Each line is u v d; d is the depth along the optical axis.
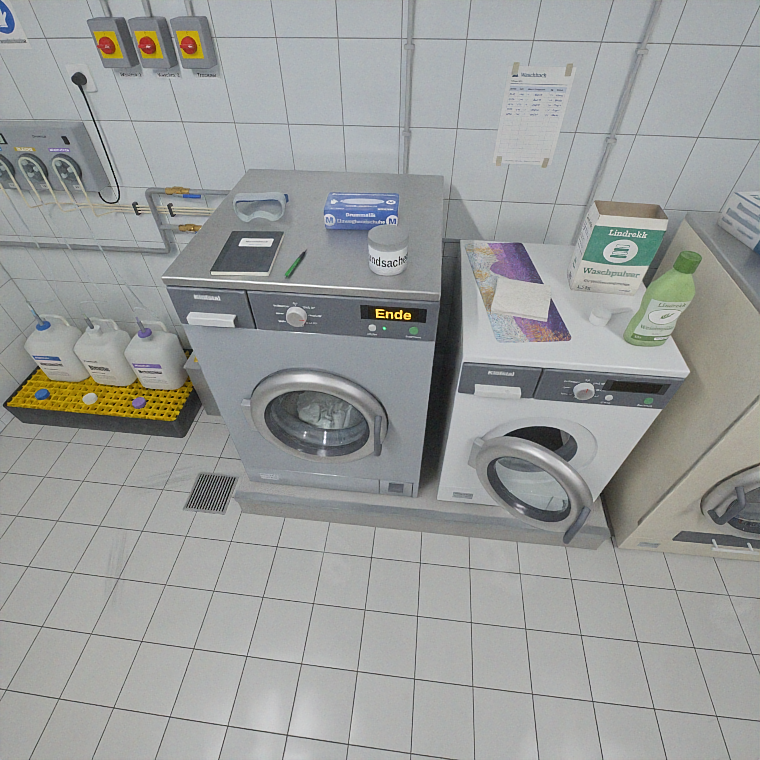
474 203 1.697
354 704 1.459
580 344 1.213
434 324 1.116
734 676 1.499
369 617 1.644
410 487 1.742
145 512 1.945
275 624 1.630
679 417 1.447
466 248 1.566
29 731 1.410
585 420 1.329
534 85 1.394
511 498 1.496
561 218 1.700
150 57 1.398
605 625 1.616
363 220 1.240
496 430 1.427
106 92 1.551
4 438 2.233
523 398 1.290
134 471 2.093
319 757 1.365
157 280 2.154
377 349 1.211
